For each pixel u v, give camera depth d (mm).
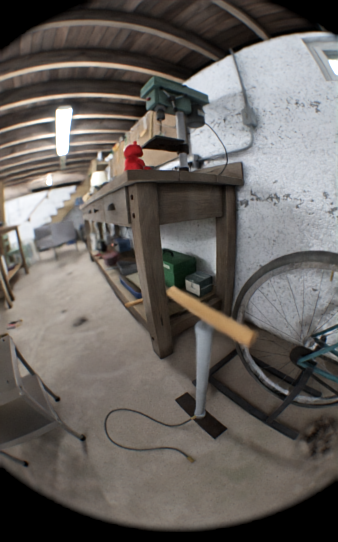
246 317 1062
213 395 590
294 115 473
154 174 546
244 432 384
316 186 541
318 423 285
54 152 1879
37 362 683
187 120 803
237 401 524
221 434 397
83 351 851
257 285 516
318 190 539
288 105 468
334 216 505
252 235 902
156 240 657
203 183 753
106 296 1516
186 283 1117
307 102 386
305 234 647
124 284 1242
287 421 367
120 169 2213
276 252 803
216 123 843
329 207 516
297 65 280
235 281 1086
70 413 442
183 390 633
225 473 221
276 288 843
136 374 727
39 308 1264
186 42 409
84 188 4481
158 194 645
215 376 693
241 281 1046
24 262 2101
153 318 732
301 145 522
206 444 363
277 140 606
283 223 730
